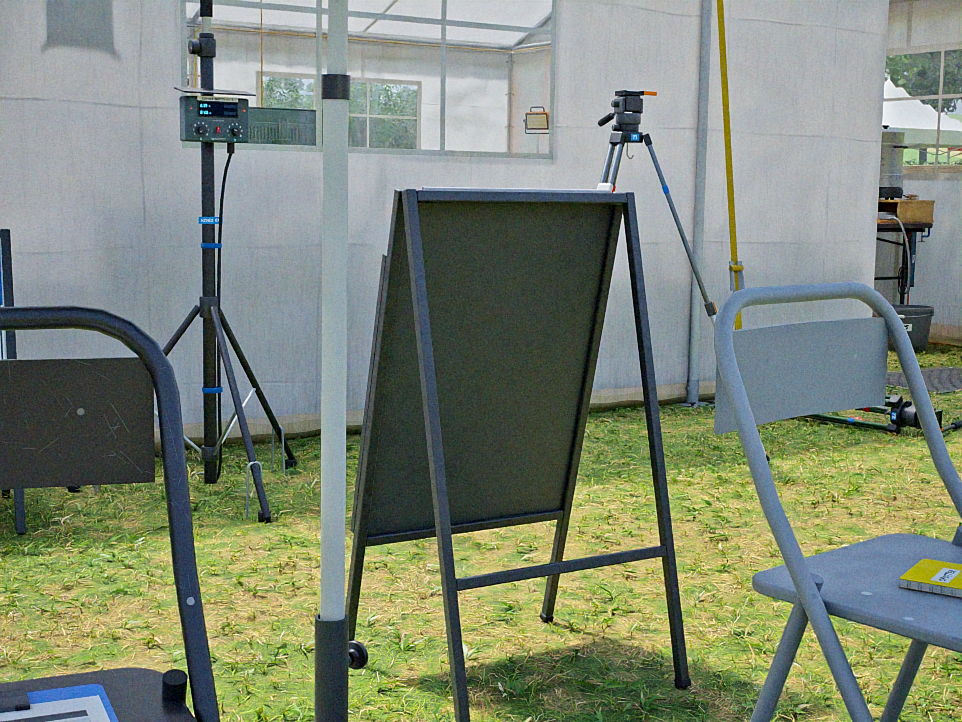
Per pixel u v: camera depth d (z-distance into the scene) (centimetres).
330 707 175.9
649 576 316.8
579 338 261.2
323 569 174.6
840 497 402.7
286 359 472.6
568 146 526.2
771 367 165.7
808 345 171.2
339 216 168.4
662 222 555.6
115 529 347.6
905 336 179.3
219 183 451.9
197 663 117.3
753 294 160.6
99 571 313.7
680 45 550.3
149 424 126.8
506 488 264.6
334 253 168.9
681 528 362.5
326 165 167.8
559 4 516.3
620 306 549.1
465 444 255.5
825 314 612.4
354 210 479.9
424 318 225.0
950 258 818.3
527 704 236.9
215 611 285.7
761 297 161.6
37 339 426.1
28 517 361.4
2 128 413.3
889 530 364.0
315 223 472.5
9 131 414.4
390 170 485.8
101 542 339.0
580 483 415.0
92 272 432.9
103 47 426.3
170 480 122.6
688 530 360.5
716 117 564.3
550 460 268.1
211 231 384.8
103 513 368.8
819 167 599.4
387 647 265.1
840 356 175.3
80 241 429.8
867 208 619.0
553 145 522.2
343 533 174.5
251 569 317.3
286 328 471.2
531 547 338.3
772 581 155.8
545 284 252.4
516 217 243.7
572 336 260.1
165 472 123.1
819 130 596.8
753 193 580.4
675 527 363.5
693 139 559.2
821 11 589.0
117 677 122.3
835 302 614.9
